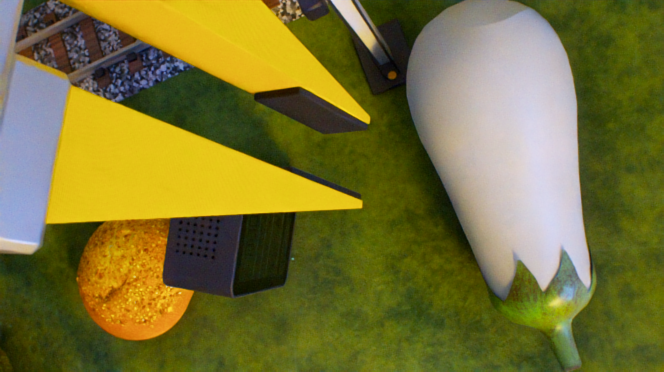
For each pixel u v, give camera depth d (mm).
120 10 133
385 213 372
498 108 286
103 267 375
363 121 189
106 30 423
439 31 300
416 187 369
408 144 371
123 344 409
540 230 299
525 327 349
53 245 427
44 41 434
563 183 299
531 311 305
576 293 301
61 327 421
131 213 120
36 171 102
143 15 134
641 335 334
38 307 427
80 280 386
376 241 372
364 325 371
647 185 338
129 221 382
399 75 372
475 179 301
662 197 336
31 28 438
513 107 286
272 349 384
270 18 155
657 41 341
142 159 123
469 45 288
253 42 150
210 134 403
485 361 353
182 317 400
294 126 389
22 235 100
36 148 102
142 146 123
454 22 297
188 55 153
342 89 179
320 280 379
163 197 126
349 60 383
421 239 366
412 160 370
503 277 309
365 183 376
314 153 385
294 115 183
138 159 122
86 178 113
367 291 372
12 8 86
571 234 303
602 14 349
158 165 126
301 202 163
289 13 392
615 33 347
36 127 102
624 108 343
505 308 313
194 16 135
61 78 106
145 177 123
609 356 338
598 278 341
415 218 368
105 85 419
